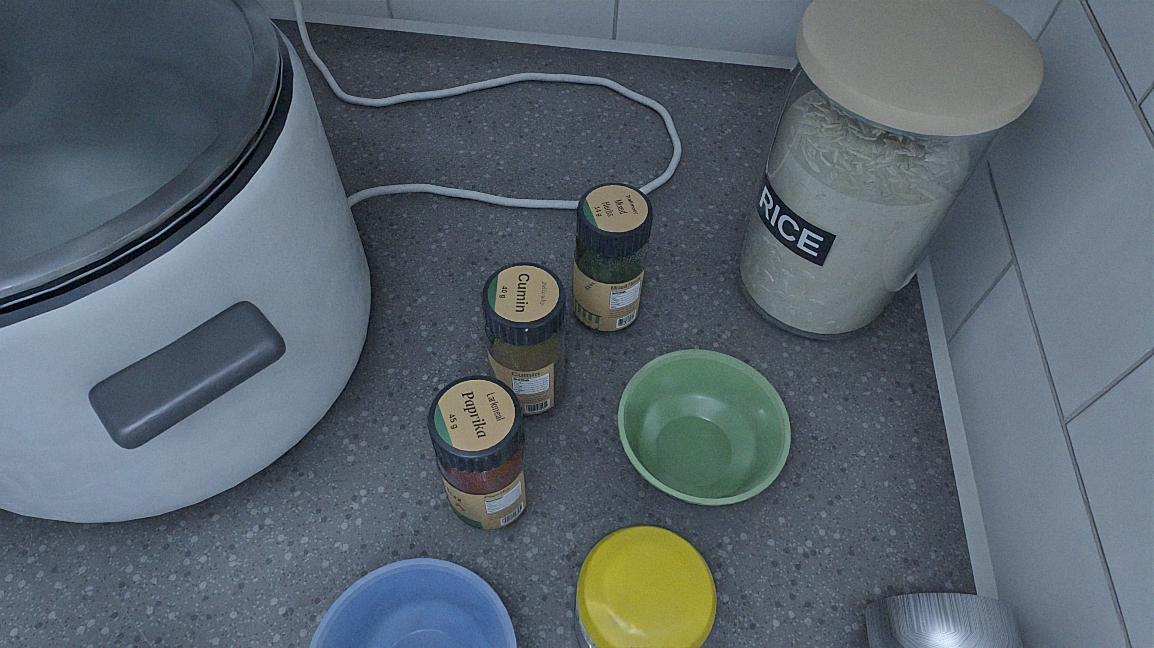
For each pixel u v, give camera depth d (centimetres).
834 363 45.5
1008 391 38.0
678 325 46.8
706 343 46.1
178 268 27.0
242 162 30.4
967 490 40.4
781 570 37.9
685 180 54.6
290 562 37.5
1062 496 32.6
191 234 27.2
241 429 35.0
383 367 44.4
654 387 41.1
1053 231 35.7
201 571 37.1
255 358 28.6
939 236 48.6
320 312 36.3
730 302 48.0
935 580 37.8
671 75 62.0
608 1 60.7
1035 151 38.1
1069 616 31.2
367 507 39.3
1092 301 32.1
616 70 62.2
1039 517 34.1
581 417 42.8
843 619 36.6
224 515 38.8
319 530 38.5
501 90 60.2
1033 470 35.0
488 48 63.5
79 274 25.3
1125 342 29.8
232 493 39.5
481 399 32.5
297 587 36.8
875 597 37.3
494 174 54.4
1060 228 35.1
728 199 53.6
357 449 41.2
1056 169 36.0
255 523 38.6
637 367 44.9
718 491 39.1
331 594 36.6
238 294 30.2
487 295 35.9
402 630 35.0
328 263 36.1
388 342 45.5
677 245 50.8
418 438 41.7
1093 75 33.9
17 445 29.1
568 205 52.1
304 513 39.0
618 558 31.9
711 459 40.8
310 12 64.9
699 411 42.3
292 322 34.2
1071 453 32.4
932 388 44.6
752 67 62.9
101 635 35.2
